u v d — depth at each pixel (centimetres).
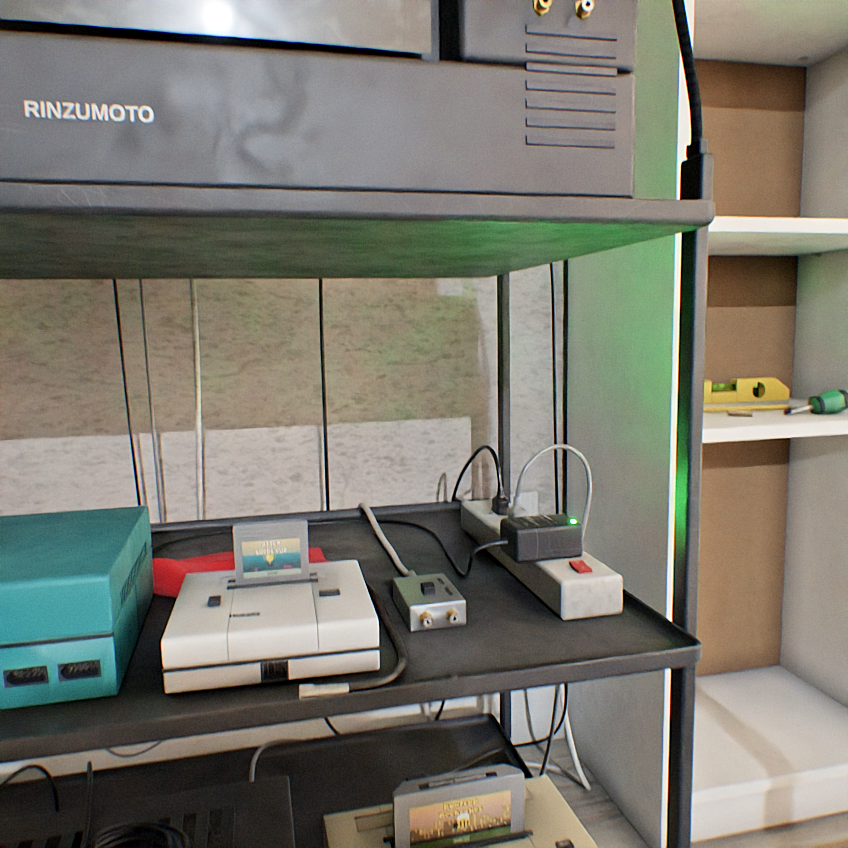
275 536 57.9
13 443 94.3
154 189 40.1
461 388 107.7
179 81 40.7
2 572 47.9
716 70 107.3
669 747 58.1
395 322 104.2
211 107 41.2
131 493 98.5
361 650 50.6
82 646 47.4
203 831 67.7
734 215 110.8
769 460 117.5
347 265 72.9
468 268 79.3
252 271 77.8
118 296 95.2
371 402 104.8
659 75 81.7
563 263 109.2
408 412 106.3
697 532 54.4
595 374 100.4
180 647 48.1
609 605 60.8
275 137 42.2
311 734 107.1
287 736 106.2
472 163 45.1
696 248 51.7
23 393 93.9
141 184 40.9
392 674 49.9
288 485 103.4
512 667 52.1
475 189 45.4
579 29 45.6
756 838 93.5
